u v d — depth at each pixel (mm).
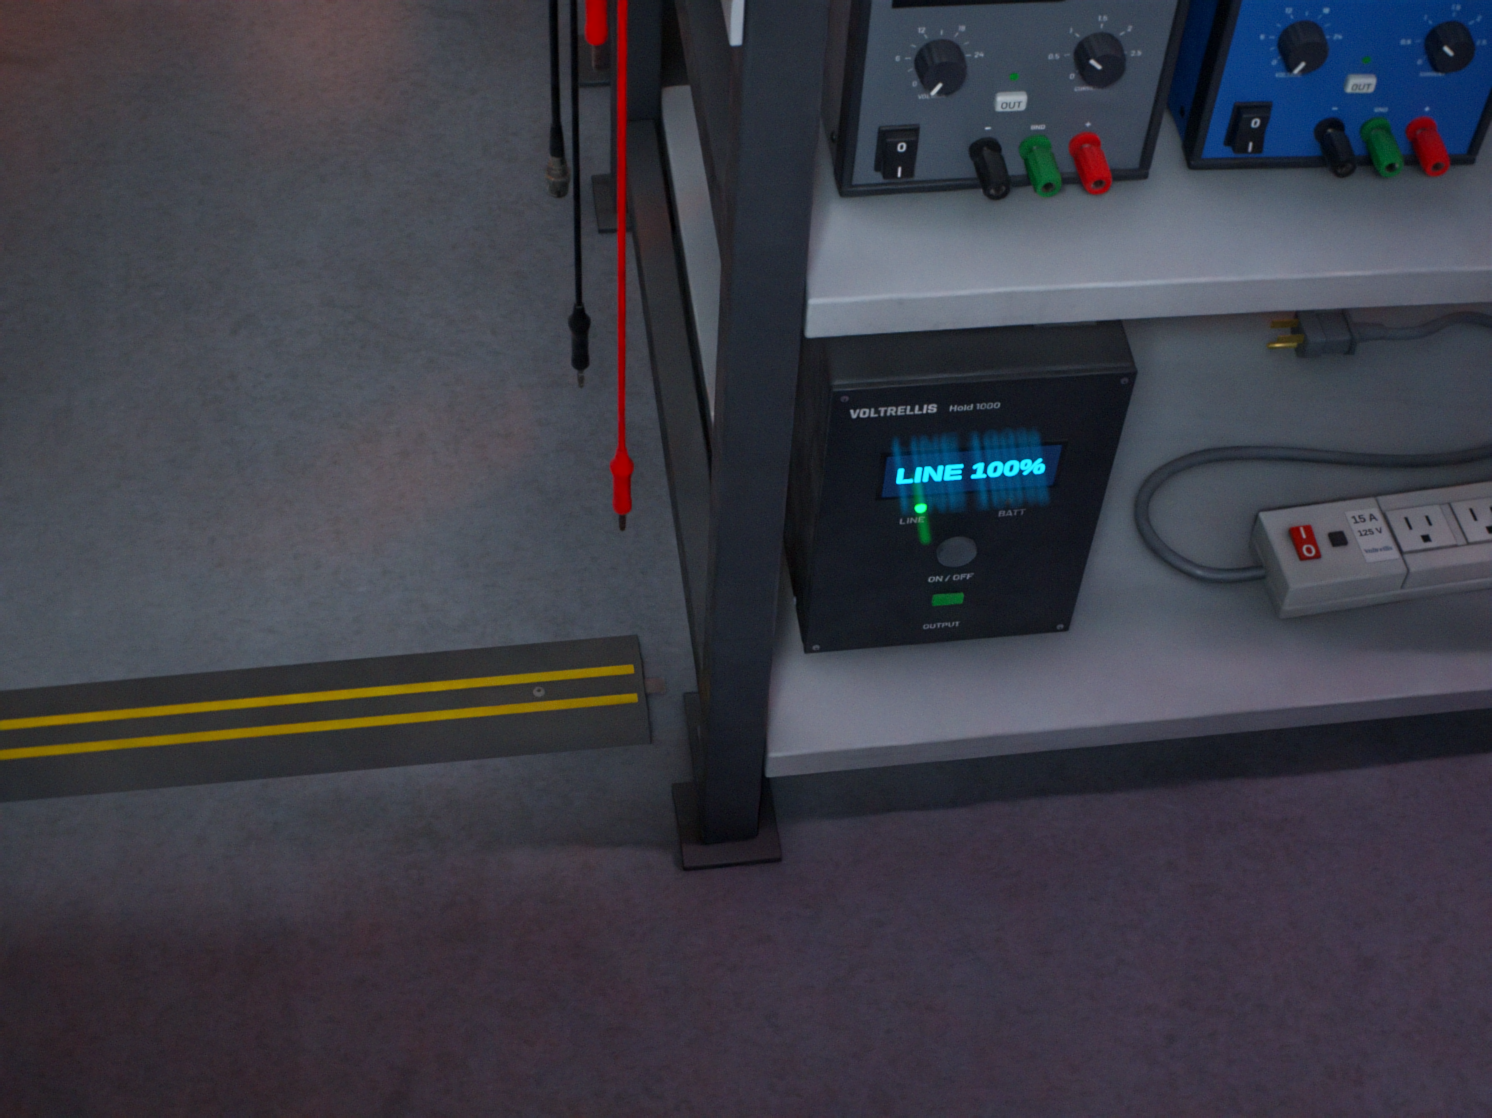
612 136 1432
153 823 1195
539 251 1457
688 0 971
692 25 962
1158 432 1289
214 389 1370
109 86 1521
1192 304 907
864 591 1132
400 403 1375
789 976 1175
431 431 1364
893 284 880
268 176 1479
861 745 1152
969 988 1179
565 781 1231
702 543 1219
